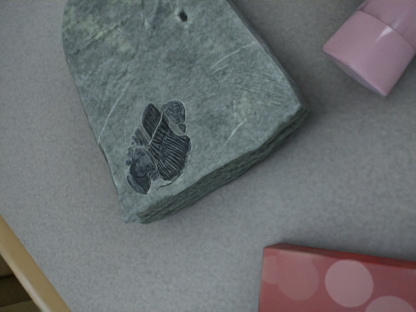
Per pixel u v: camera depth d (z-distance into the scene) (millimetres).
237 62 192
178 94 202
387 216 191
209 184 205
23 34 280
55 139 263
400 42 169
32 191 266
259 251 211
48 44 271
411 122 190
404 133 191
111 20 219
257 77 188
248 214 214
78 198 253
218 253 219
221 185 216
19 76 278
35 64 274
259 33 220
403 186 190
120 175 210
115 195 244
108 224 244
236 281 214
